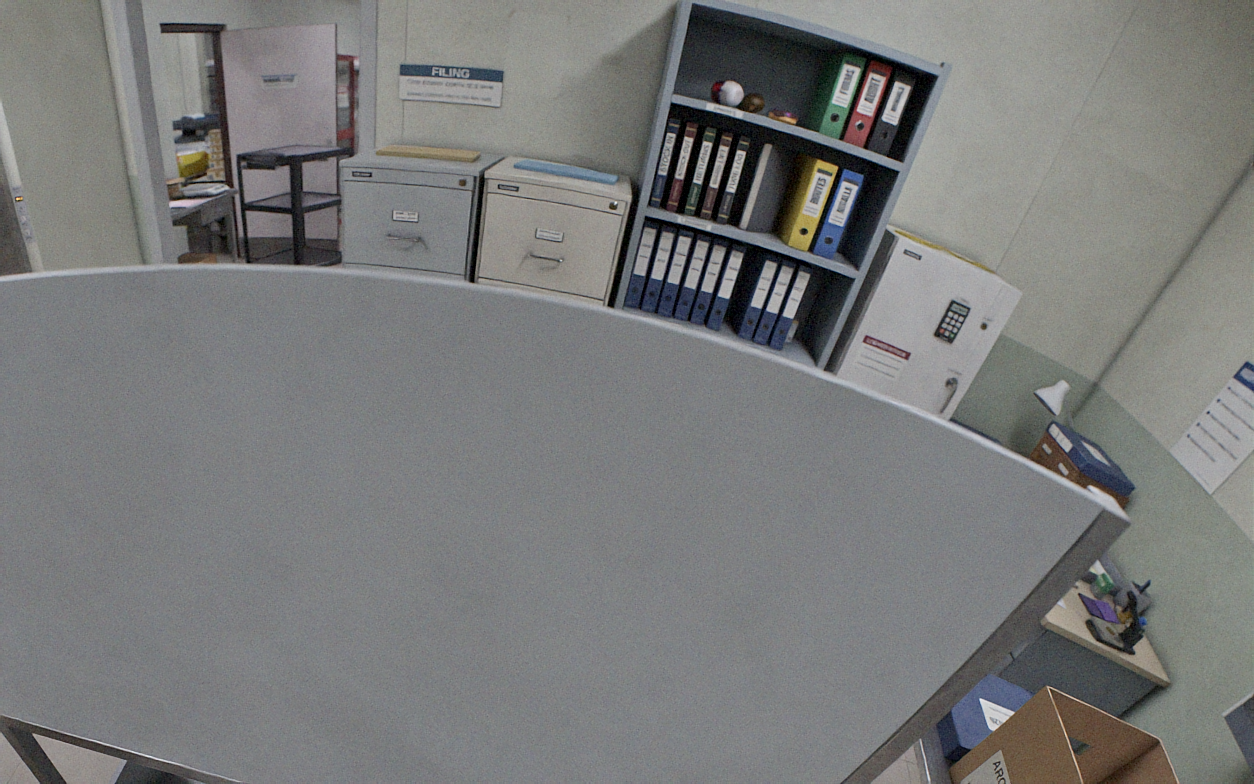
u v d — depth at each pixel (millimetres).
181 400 414
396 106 1781
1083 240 1232
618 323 294
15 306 365
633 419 339
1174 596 1290
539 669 549
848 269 1546
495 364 338
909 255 1402
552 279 1786
